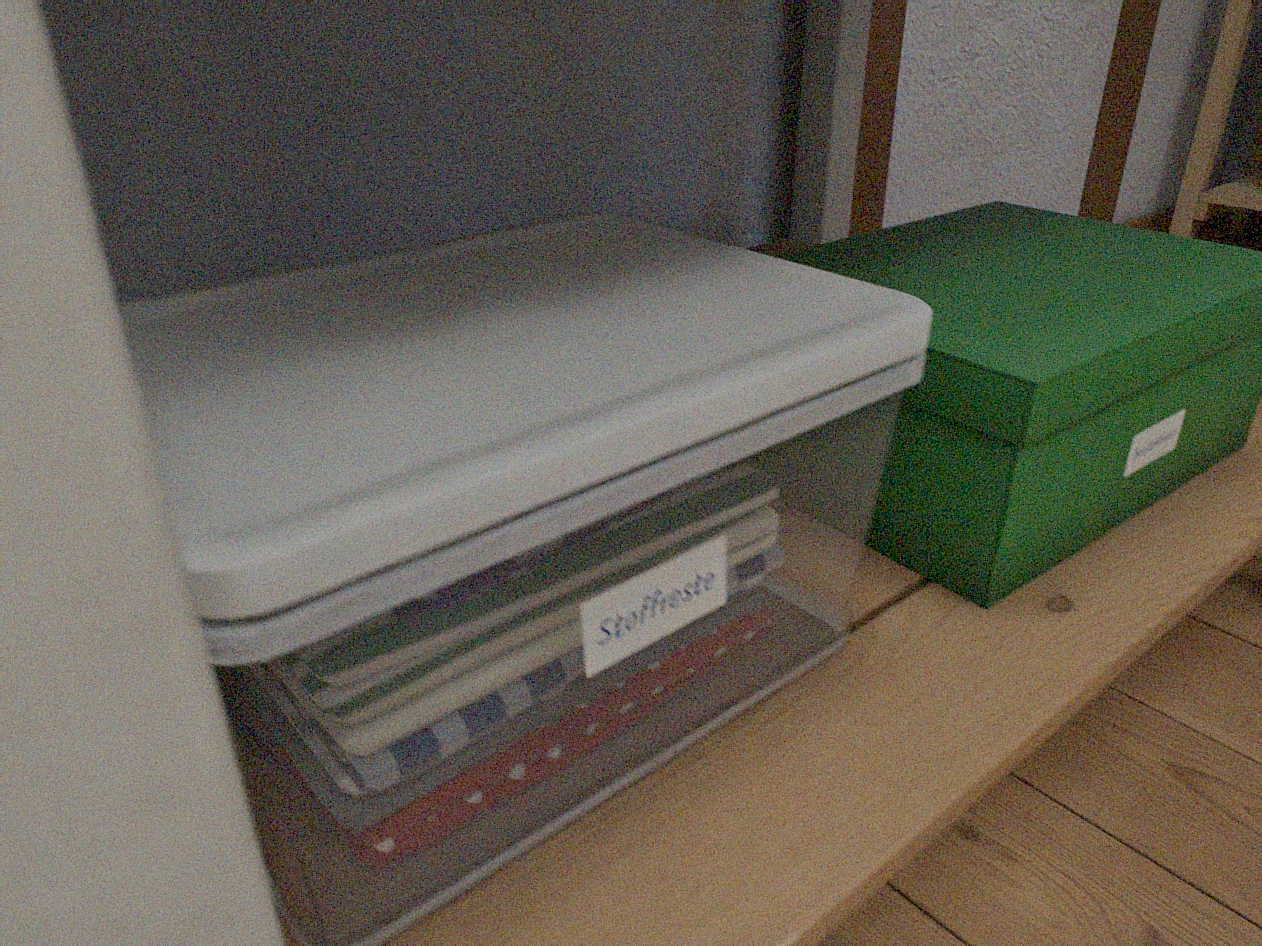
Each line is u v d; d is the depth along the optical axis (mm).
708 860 422
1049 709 504
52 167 105
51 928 137
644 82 959
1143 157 1725
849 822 440
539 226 601
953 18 1237
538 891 408
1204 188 1739
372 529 290
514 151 891
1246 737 710
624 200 996
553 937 389
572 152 933
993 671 531
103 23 651
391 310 469
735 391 377
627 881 412
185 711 139
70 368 113
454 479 310
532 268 530
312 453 333
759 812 445
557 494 335
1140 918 577
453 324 450
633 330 441
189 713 139
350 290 497
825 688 520
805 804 449
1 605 117
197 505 302
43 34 101
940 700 511
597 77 921
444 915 398
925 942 564
